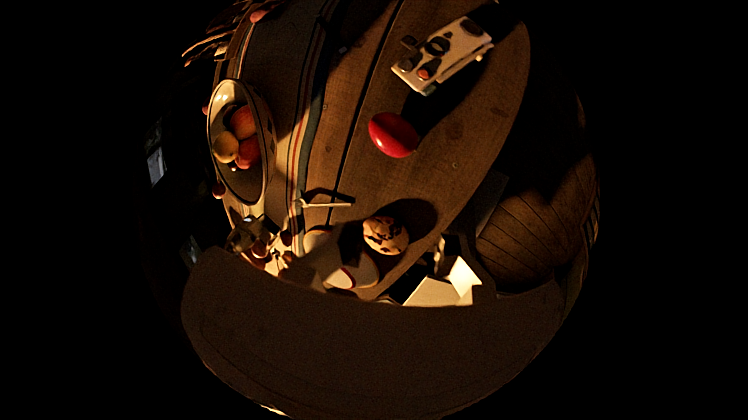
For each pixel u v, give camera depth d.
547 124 0.494
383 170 0.278
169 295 0.665
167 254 1.421
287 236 0.474
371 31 0.164
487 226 1.035
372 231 0.318
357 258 0.092
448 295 0.417
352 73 0.213
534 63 0.298
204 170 1.545
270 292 0.053
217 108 0.276
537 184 0.716
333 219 0.382
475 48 0.091
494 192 0.897
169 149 1.335
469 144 0.204
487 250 1.122
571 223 0.563
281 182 0.392
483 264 1.199
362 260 0.394
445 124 0.205
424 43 0.110
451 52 0.105
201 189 2.722
